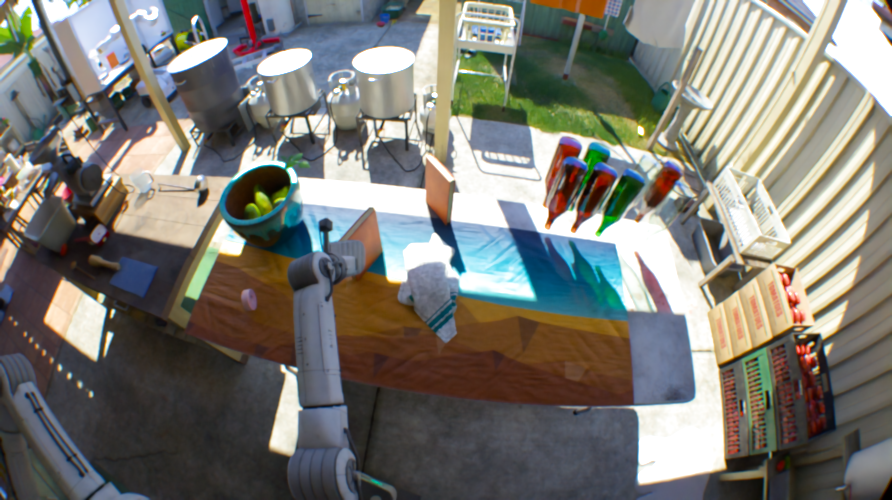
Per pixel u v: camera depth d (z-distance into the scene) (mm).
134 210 1227
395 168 2433
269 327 961
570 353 938
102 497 272
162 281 1032
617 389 867
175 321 1048
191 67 1920
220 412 1427
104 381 1389
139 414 1329
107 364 1458
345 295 1035
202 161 2515
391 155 2499
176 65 1963
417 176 2389
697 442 1317
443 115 2113
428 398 1554
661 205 2329
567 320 999
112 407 1309
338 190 1284
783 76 1373
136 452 1194
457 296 1043
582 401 853
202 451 1289
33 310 1547
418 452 1402
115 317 1653
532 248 1150
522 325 991
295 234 1161
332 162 2467
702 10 2214
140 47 1681
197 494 1147
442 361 926
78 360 1422
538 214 1238
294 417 1461
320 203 1246
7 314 1447
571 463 1352
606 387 873
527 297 1044
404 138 2634
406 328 980
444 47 1702
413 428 1468
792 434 816
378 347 945
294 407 1490
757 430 1074
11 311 1478
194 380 1506
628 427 1433
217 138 2696
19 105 2734
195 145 2655
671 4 1735
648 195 2383
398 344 952
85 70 2069
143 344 1579
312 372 496
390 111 2256
